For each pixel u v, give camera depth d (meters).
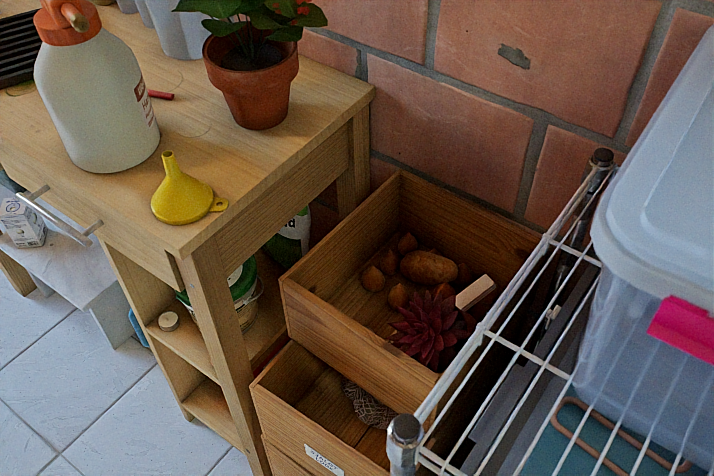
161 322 1.233
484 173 0.991
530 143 0.903
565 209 0.756
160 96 0.990
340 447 0.914
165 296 1.253
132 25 1.141
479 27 0.833
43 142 0.928
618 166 0.838
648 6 0.689
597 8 0.724
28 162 0.974
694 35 0.679
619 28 0.723
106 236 0.969
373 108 1.051
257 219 0.942
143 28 1.133
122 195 0.853
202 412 1.457
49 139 0.933
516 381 0.779
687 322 0.408
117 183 0.869
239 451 1.498
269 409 0.992
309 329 0.966
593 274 0.887
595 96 0.795
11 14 1.172
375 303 1.073
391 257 1.084
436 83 0.936
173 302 1.279
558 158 0.888
